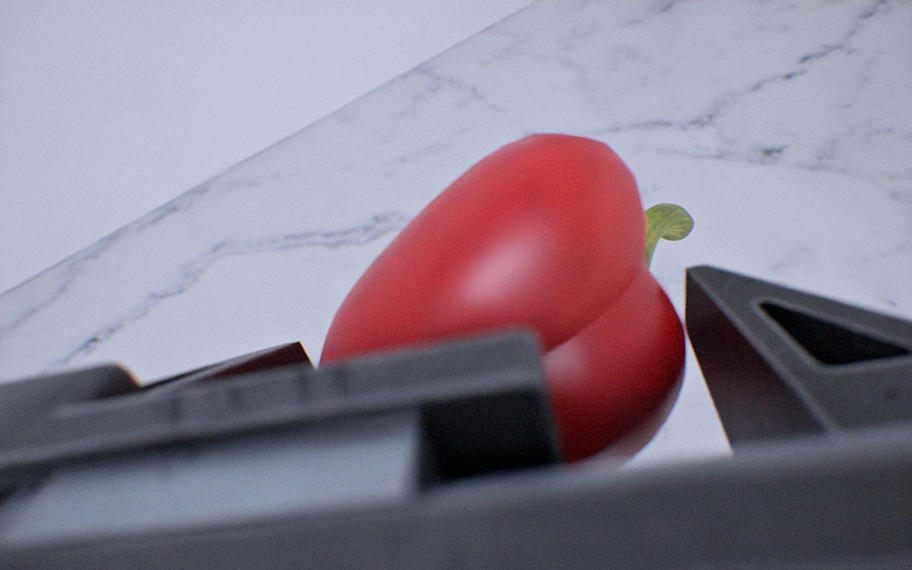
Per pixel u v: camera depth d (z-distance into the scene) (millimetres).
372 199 394
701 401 269
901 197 319
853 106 368
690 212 339
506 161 80
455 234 77
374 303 83
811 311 70
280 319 344
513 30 493
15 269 393
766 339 67
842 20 423
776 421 65
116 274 393
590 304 76
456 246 76
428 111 444
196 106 386
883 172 332
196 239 401
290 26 385
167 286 377
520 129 411
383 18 427
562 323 76
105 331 363
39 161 349
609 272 77
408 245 82
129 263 398
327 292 350
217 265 381
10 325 381
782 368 62
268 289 360
